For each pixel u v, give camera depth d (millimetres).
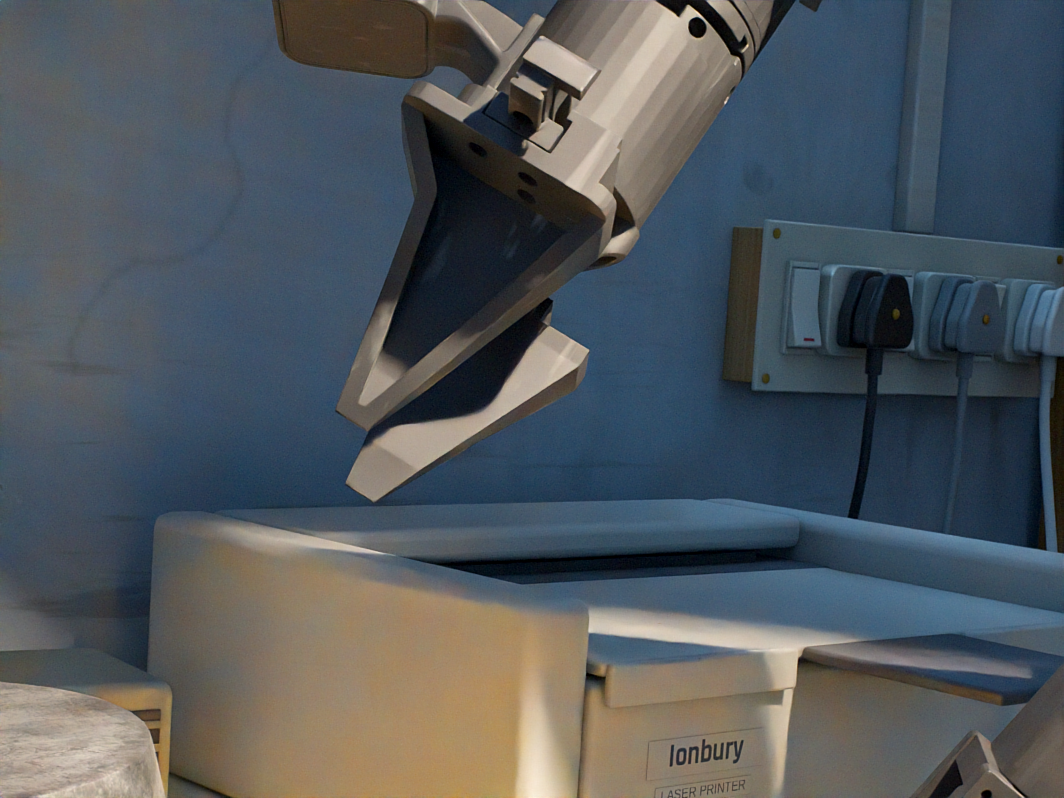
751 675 786
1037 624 905
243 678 857
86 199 918
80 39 908
